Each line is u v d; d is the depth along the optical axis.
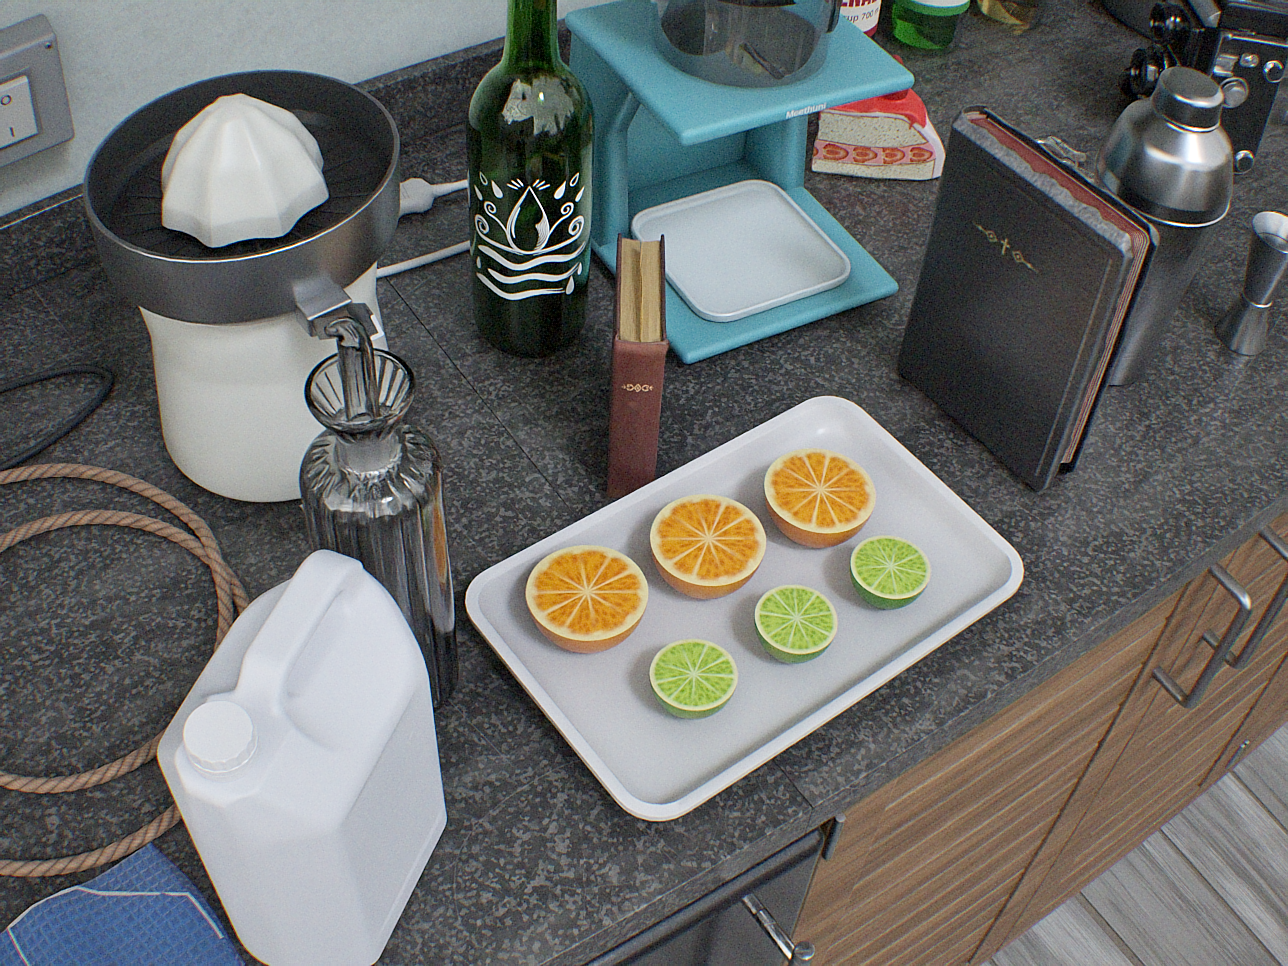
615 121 0.912
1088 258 0.748
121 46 0.896
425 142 1.081
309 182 0.726
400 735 0.591
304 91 0.789
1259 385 0.953
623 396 0.791
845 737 0.753
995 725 0.902
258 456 0.796
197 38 0.929
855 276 0.975
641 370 0.776
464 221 1.019
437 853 0.696
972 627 0.804
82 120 0.916
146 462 0.854
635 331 0.772
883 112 1.029
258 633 0.549
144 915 0.644
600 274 0.987
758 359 0.939
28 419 0.873
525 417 0.894
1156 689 1.099
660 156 1.015
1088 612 0.815
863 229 1.036
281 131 0.710
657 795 0.720
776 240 0.993
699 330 0.931
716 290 0.954
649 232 0.991
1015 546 0.845
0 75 0.812
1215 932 1.620
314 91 0.788
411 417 0.890
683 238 0.989
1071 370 0.797
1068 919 1.635
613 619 0.755
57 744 0.719
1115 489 0.880
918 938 1.215
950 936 1.297
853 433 0.884
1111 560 0.841
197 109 0.784
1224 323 0.977
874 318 0.972
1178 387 0.946
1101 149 0.844
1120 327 0.791
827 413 0.887
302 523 0.830
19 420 0.872
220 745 0.511
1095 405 0.837
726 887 0.756
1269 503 0.879
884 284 0.971
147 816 0.696
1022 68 1.206
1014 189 0.771
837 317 0.970
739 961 0.845
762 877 0.765
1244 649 1.039
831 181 1.073
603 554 0.784
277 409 0.776
